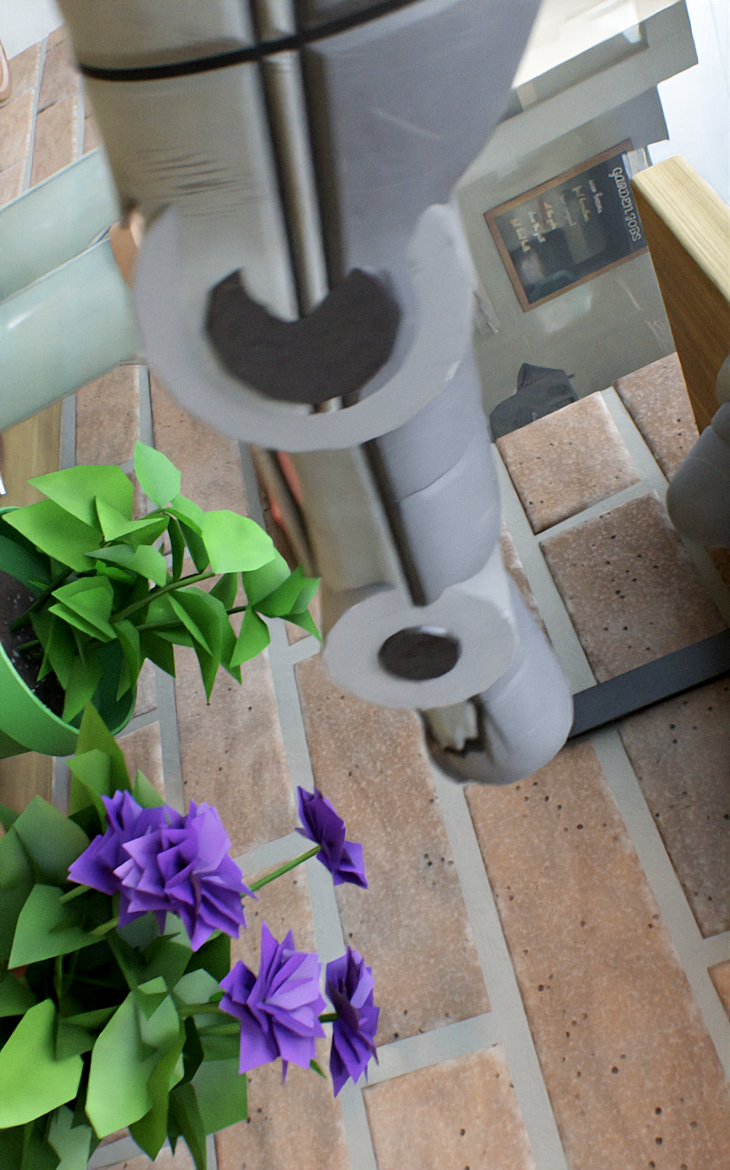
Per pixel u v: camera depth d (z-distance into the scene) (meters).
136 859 0.237
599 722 0.433
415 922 0.426
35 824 0.278
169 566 0.631
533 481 0.534
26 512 0.391
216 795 0.512
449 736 0.106
